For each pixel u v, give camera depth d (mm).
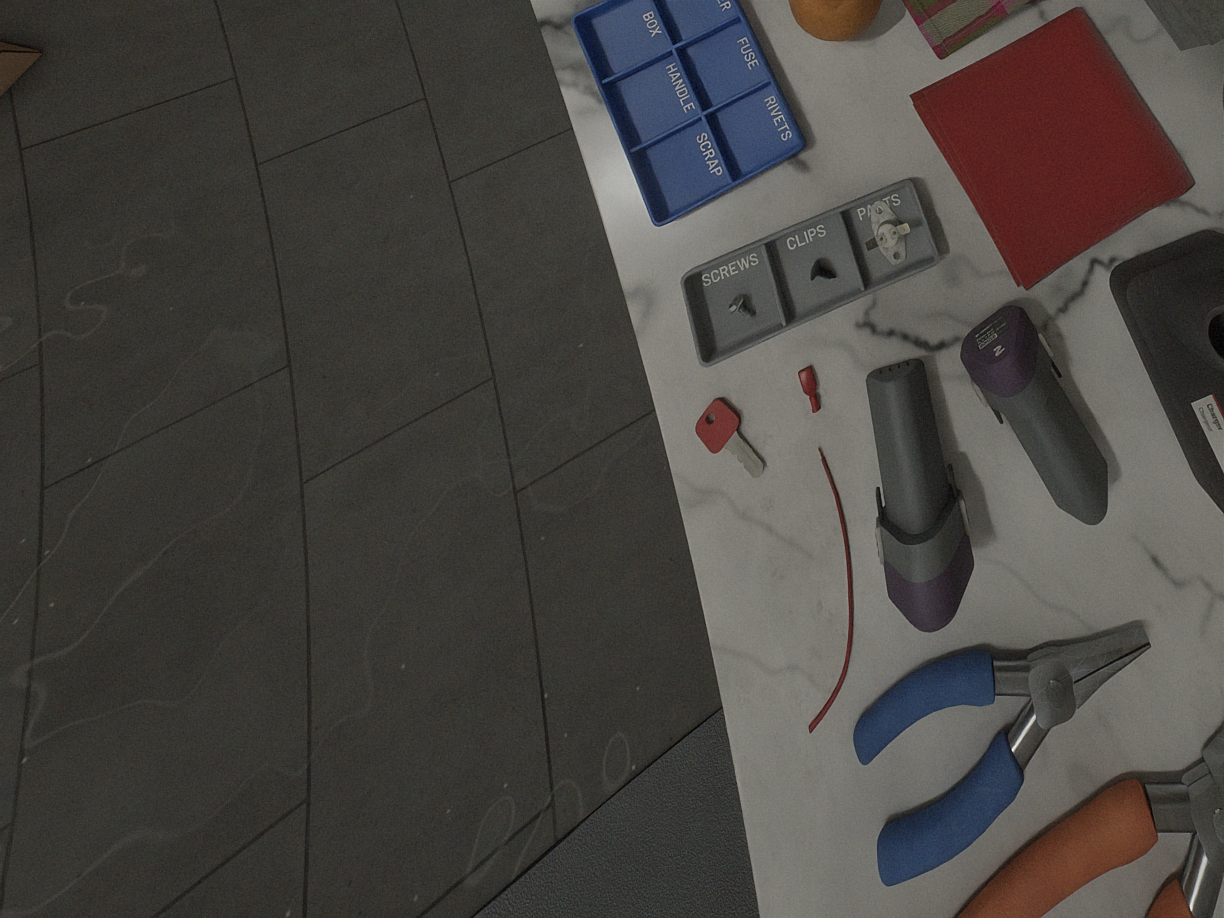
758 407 368
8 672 1102
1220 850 324
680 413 367
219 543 1125
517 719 1069
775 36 422
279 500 1136
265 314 1199
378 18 1331
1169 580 353
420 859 1043
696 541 353
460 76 1302
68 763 1078
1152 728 340
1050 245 385
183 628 1104
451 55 1313
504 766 1059
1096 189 392
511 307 1197
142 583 1118
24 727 1089
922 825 325
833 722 338
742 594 348
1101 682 333
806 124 407
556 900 1025
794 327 364
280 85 1296
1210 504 361
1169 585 352
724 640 344
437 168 1257
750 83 411
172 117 1282
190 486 1143
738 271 382
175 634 1103
